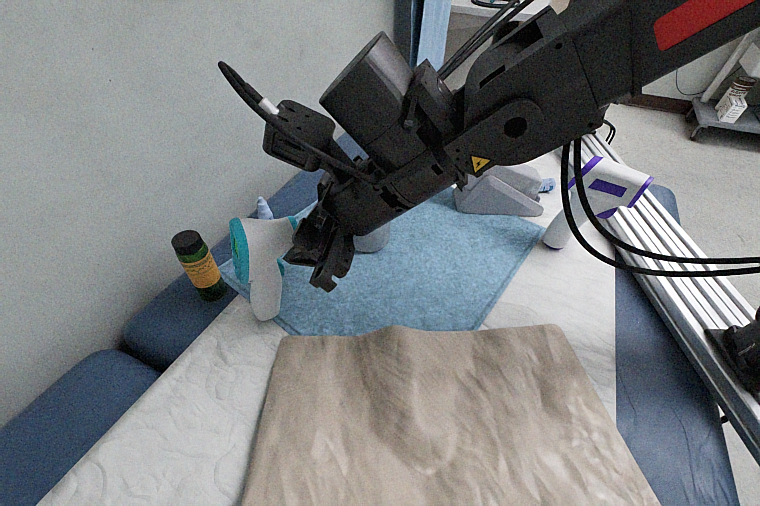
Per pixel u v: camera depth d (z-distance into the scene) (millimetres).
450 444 337
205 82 463
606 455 334
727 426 1153
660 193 635
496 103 206
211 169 518
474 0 1138
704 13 166
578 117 203
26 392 391
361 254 512
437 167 255
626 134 2526
